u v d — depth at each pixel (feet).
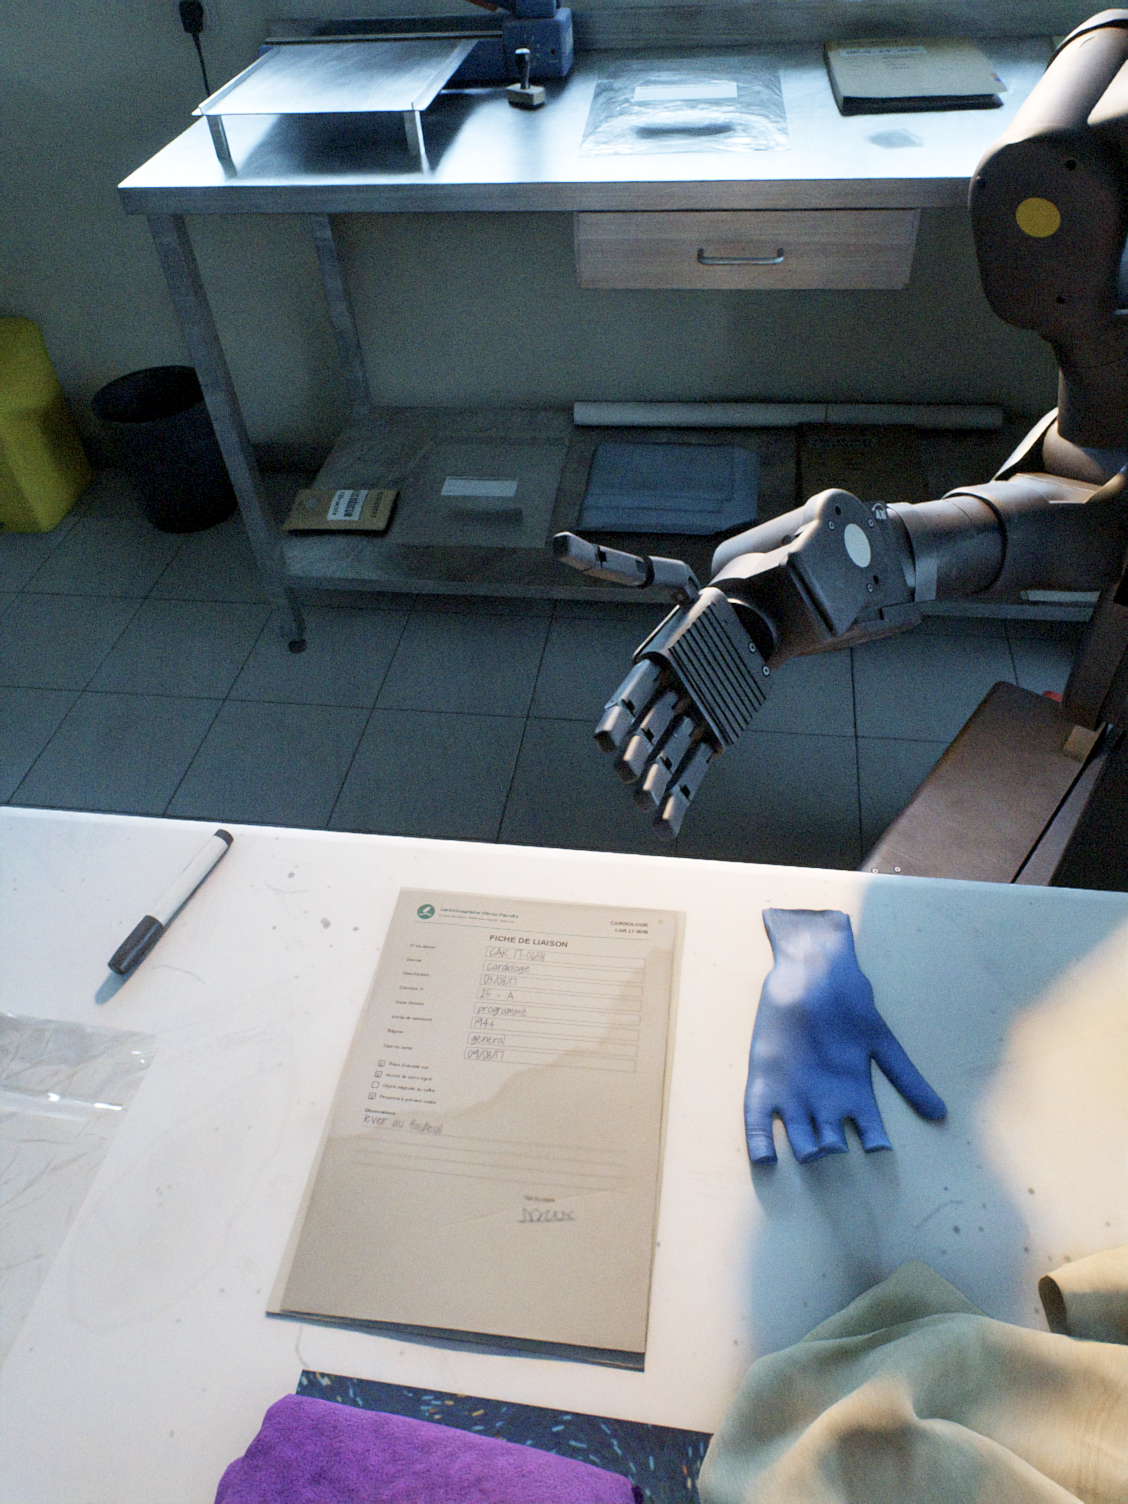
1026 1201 2.096
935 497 6.932
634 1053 2.347
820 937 2.529
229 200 5.064
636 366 7.811
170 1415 1.920
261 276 7.732
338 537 7.002
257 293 7.828
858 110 5.254
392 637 7.288
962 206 4.634
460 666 7.036
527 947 2.561
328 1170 2.197
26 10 6.718
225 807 6.271
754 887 2.661
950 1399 1.822
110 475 9.013
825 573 2.228
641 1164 2.174
